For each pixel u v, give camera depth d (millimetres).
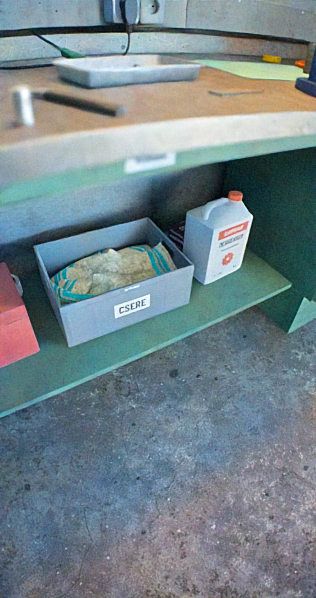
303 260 1131
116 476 888
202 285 1175
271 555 751
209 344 1265
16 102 331
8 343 839
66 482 866
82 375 878
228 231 1064
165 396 1091
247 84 616
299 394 1120
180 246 1307
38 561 709
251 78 675
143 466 916
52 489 846
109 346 956
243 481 895
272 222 1201
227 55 1046
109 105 375
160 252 1119
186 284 1023
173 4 791
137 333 998
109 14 707
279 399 1103
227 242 1098
